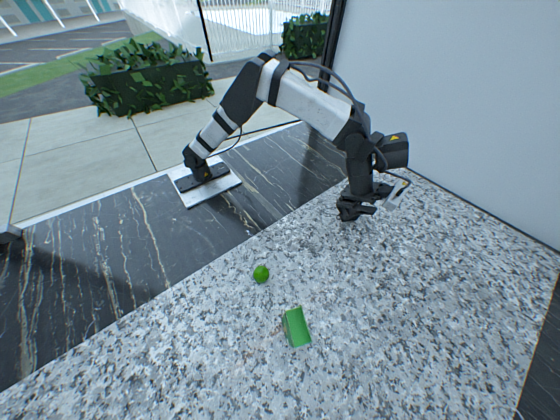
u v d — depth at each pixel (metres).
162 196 0.605
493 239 0.525
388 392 0.325
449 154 0.599
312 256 0.483
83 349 0.354
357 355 0.357
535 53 0.395
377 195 0.421
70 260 0.465
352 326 0.386
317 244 0.505
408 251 0.497
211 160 0.713
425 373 0.342
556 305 0.421
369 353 0.359
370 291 0.431
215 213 0.566
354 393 0.324
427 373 0.342
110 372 0.335
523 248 0.509
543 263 0.483
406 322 0.393
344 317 0.397
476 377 0.340
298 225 0.542
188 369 0.339
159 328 0.378
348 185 0.486
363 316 0.398
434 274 0.459
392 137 0.348
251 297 0.418
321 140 0.834
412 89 0.595
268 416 0.305
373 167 0.411
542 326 0.394
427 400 0.320
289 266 0.465
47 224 0.530
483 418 0.308
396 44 0.573
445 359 0.355
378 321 0.393
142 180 0.654
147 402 0.312
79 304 0.404
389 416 0.307
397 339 0.374
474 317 0.401
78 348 0.355
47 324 0.380
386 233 0.531
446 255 0.492
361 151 0.341
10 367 0.337
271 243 0.504
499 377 0.341
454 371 0.345
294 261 0.473
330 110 0.320
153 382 0.328
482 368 0.348
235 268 0.459
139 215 0.556
